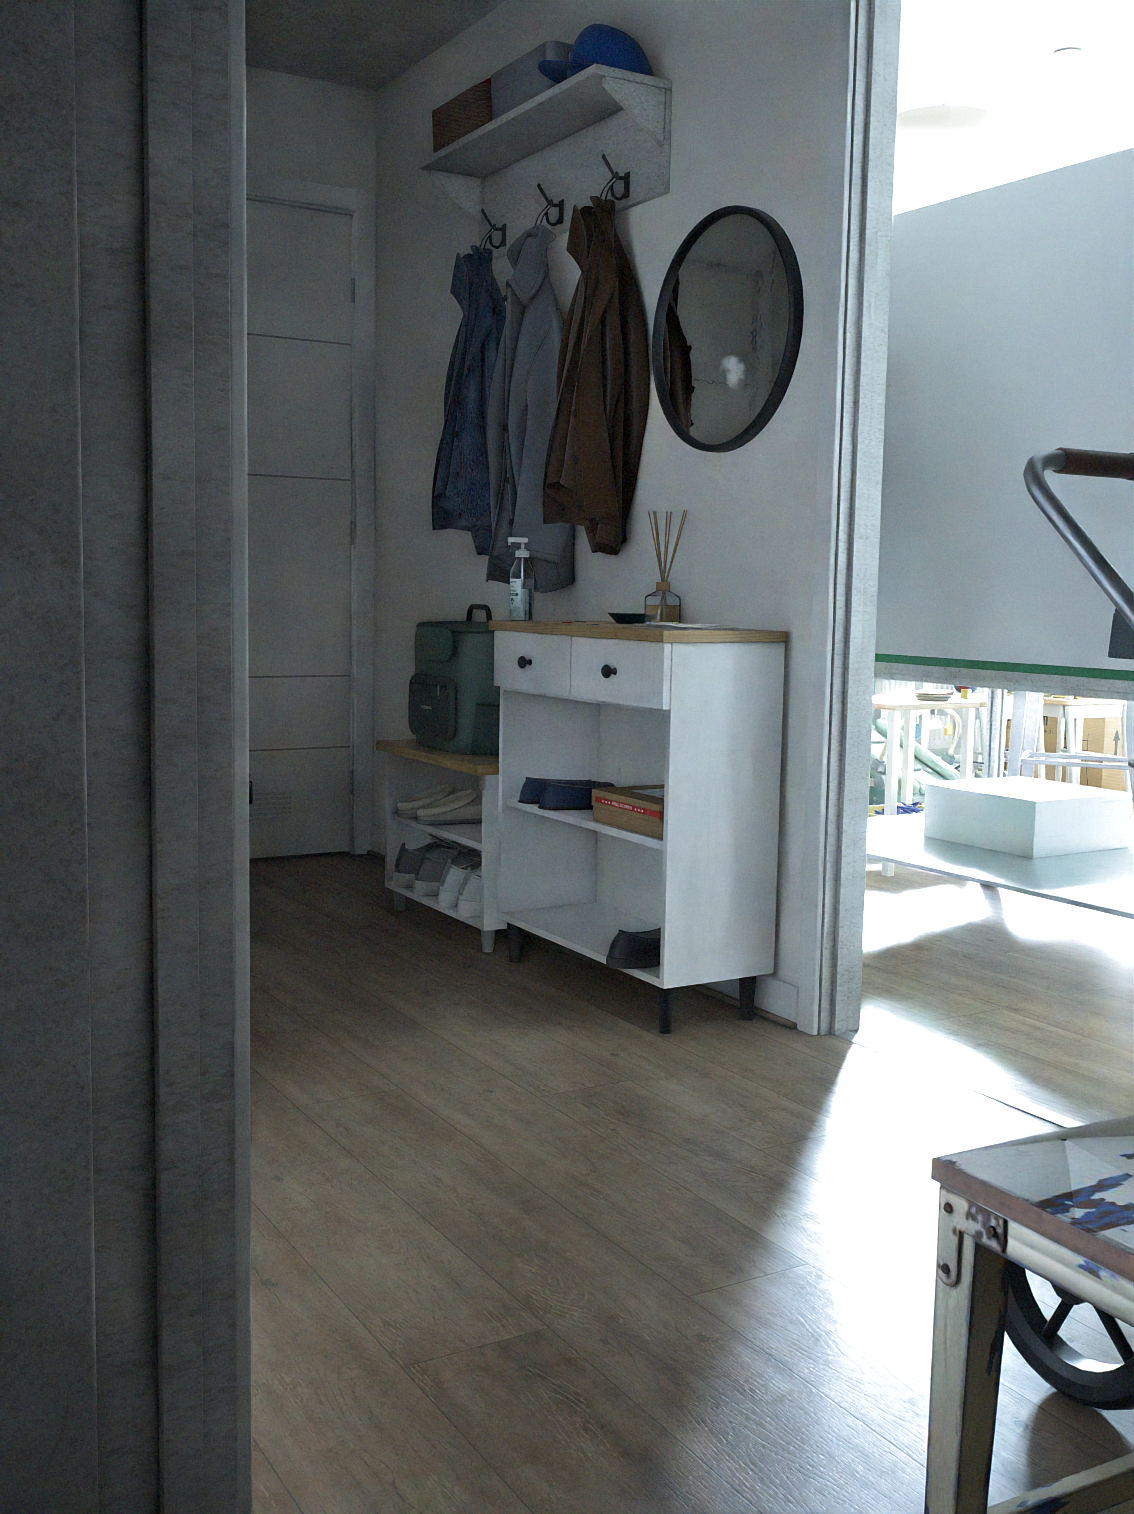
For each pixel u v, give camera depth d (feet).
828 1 9.332
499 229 12.901
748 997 10.085
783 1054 9.388
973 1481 3.764
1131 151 9.664
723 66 10.279
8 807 2.967
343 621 15.709
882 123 9.281
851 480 9.448
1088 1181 3.632
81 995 3.071
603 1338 5.797
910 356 11.405
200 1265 3.374
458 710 12.169
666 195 10.925
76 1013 3.070
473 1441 5.083
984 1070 9.146
